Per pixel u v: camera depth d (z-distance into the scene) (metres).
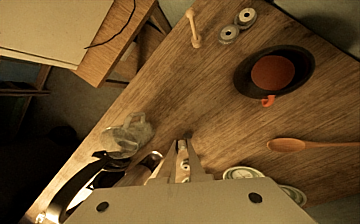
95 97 1.422
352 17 0.172
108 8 0.525
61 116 1.647
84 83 1.399
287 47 0.186
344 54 0.218
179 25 0.264
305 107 0.256
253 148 0.307
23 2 0.365
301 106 0.257
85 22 0.511
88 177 0.263
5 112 1.525
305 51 0.182
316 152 0.277
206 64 0.275
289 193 0.313
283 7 0.218
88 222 0.064
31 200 2.377
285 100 0.260
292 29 0.224
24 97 1.456
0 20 0.363
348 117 0.244
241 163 0.327
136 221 0.061
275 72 0.241
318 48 0.224
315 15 0.198
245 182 0.076
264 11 0.226
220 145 0.326
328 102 0.244
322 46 0.222
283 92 0.207
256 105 0.276
